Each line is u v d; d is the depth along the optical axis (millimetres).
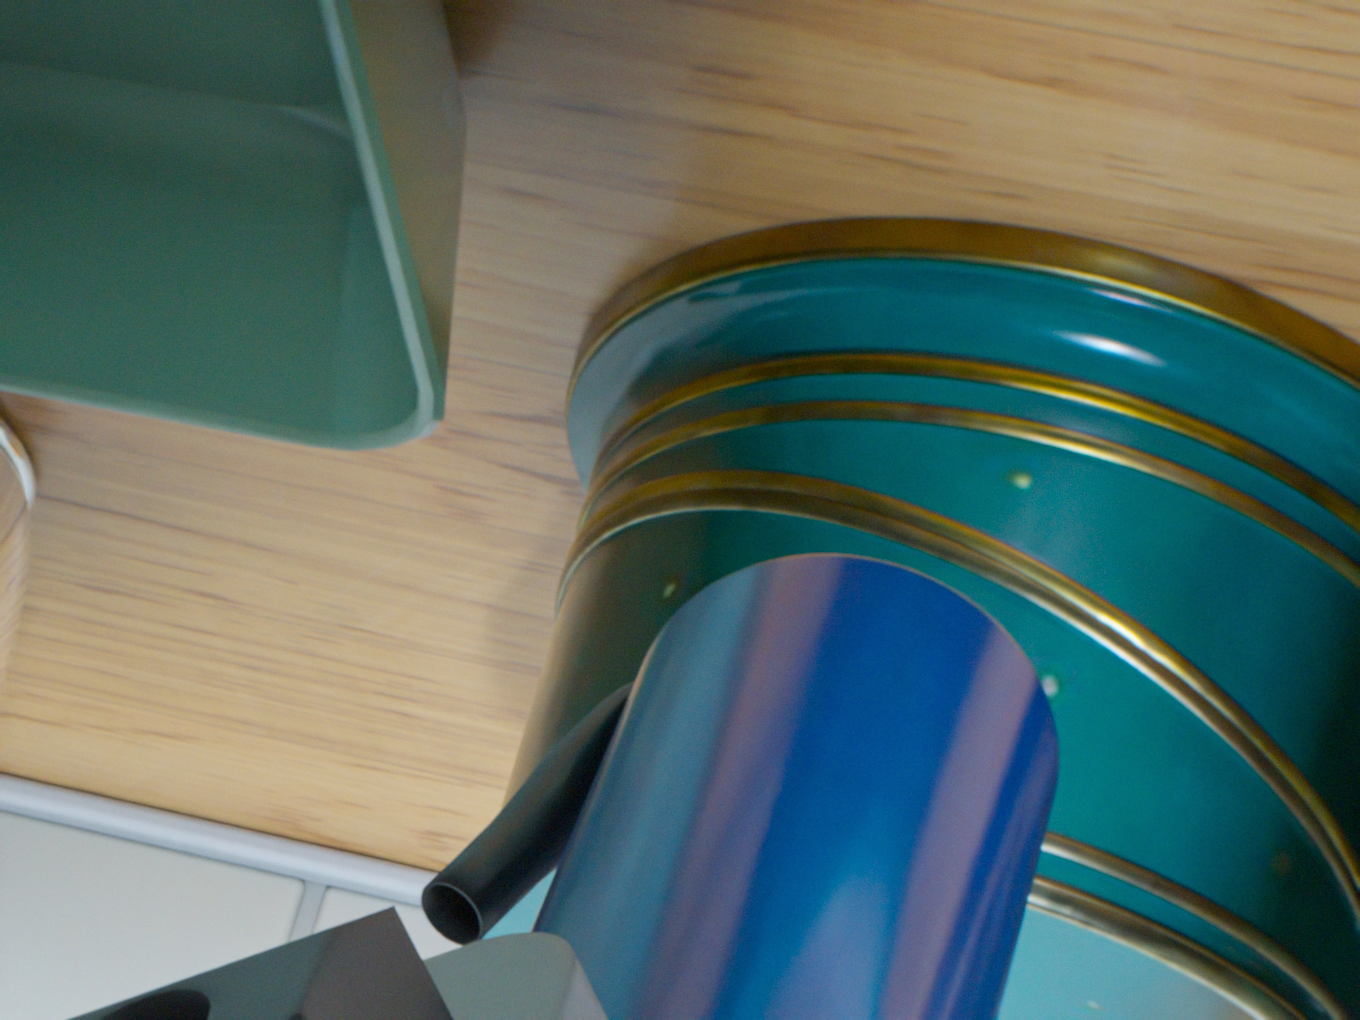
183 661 555
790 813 144
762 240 401
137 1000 123
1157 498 384
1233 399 389
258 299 403
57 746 601
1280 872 382
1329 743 389
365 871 603
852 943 139
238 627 538
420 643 525
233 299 403
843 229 395
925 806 147
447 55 374
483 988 129
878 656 152
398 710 548
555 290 426
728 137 388
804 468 392
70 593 543
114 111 407
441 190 374
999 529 382
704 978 136
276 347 401
